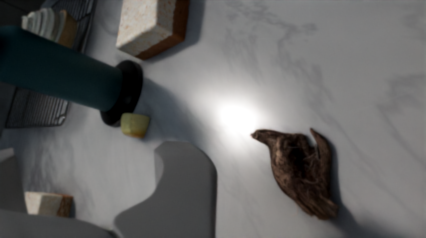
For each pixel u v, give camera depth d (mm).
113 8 436
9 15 2128
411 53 146
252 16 230
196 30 277
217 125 227
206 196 77
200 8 281
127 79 319
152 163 273
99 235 60
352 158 153
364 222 142
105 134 354
